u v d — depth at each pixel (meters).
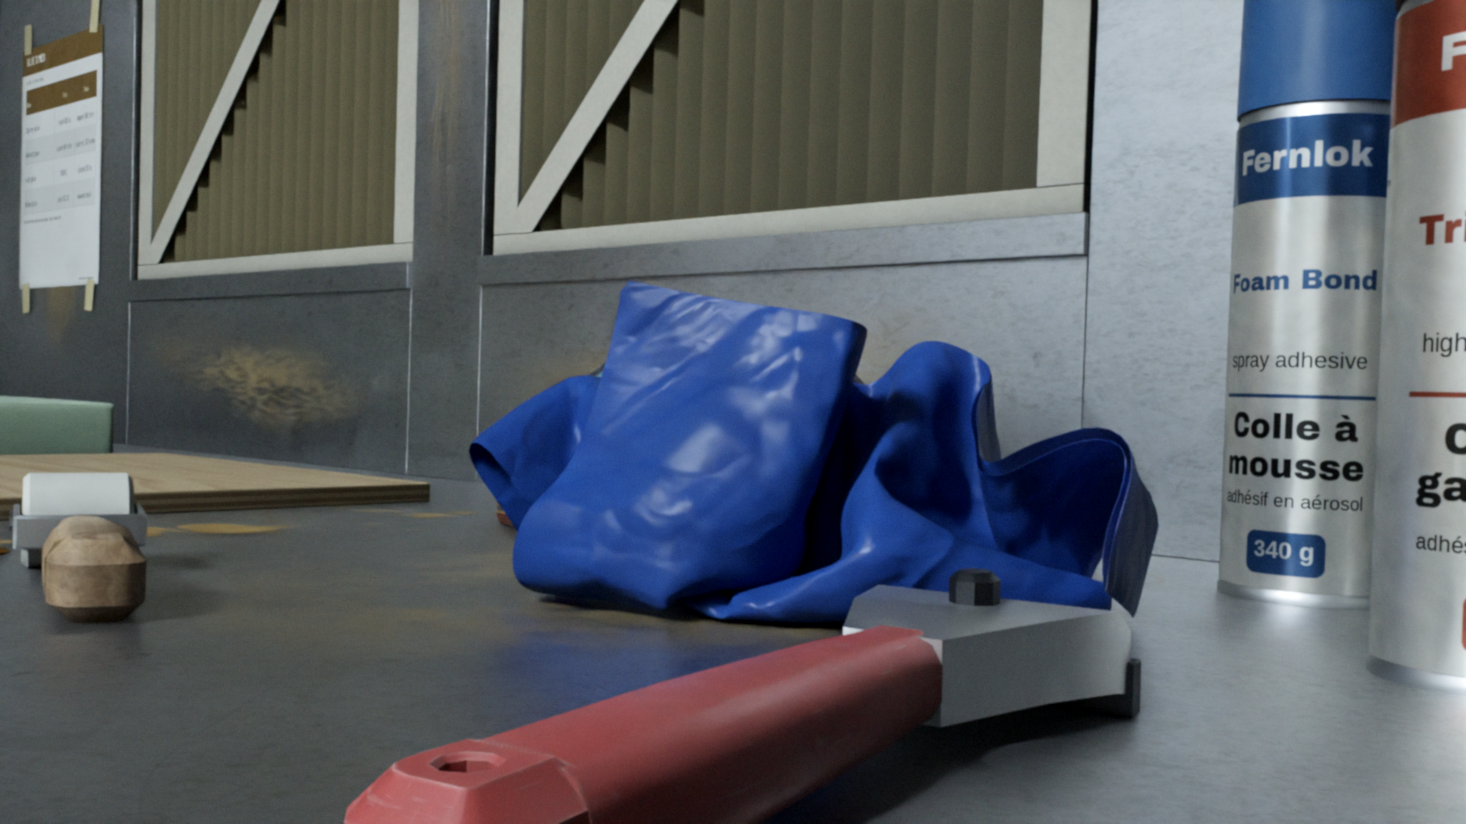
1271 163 0.532
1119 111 0.700
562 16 1.023
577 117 0.986
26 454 1.098
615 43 0.973
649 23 0.937
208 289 1.334
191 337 1.365
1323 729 0.322
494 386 1.041
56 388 1.580
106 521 0.446
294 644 0.385
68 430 1.121
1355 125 0.518
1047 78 0.733
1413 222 0.380
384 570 0.542
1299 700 0.353
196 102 1.394
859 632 0.286
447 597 0.478
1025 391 0.735
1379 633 0.390
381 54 1.177
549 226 1.023
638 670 0.363
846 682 0.249
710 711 0.216
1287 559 0.526
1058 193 0.728
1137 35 0.693
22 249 1.644
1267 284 0.532
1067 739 0.304
